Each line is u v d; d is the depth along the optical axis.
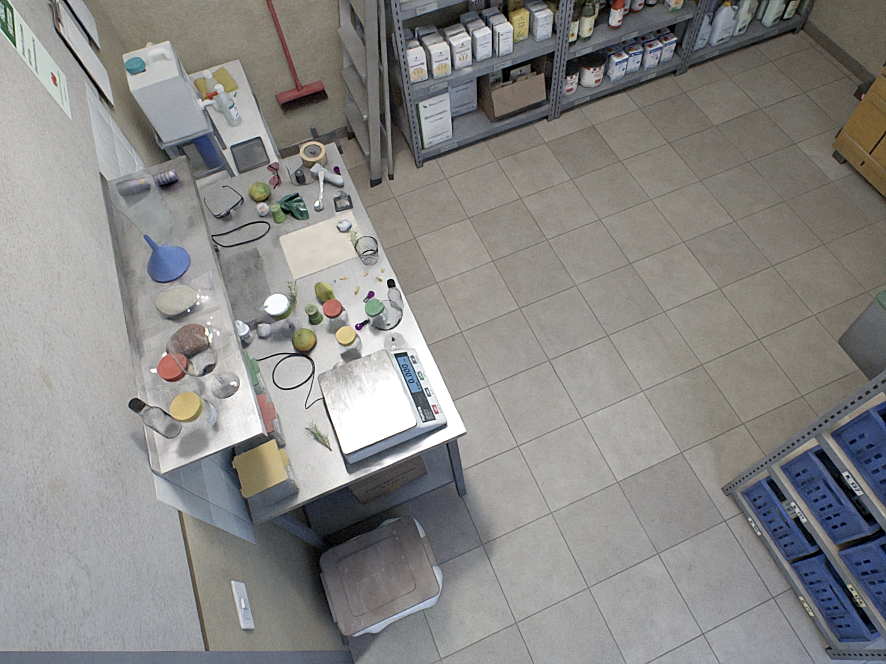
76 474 1.005
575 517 2.601
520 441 2.776
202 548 1.394
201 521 1.452
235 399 1.401
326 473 1.835
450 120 3.458
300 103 3.382
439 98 3.291
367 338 2.052
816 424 1.851
